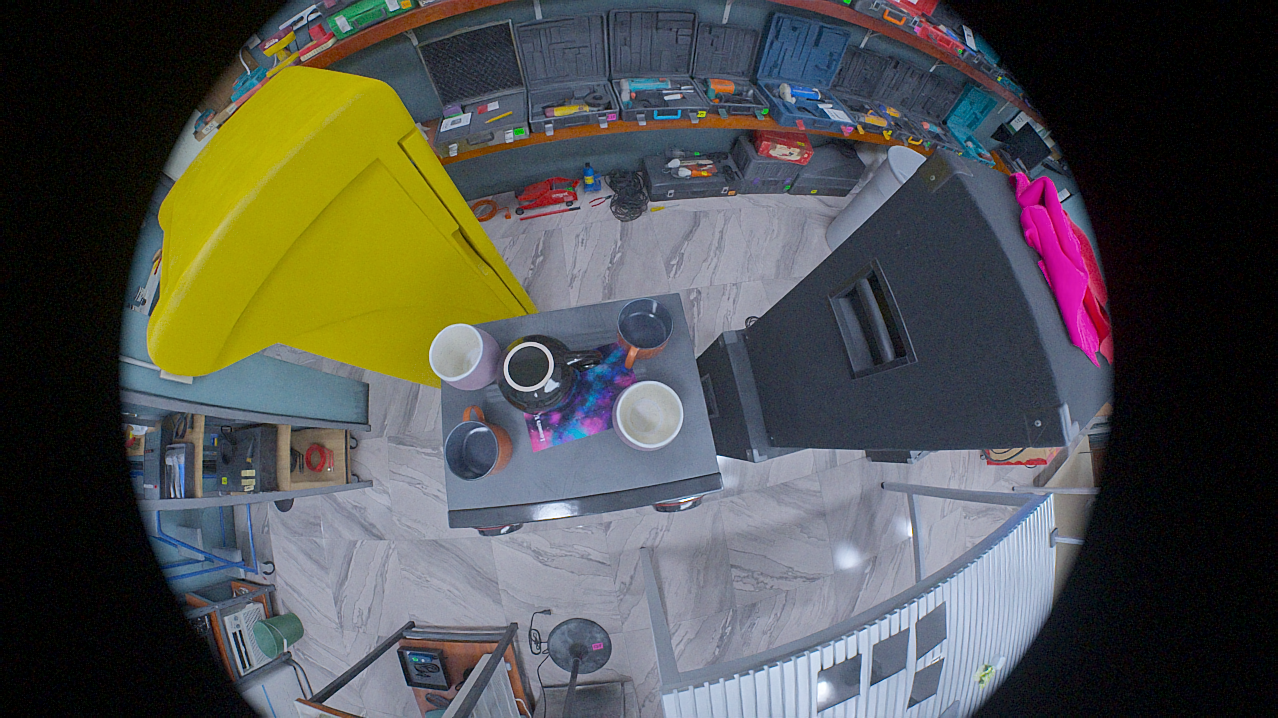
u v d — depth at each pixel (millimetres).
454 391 423
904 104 1203
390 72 892
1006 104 931
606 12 877
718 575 1257
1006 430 174
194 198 277
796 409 564
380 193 475
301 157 302
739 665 474
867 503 1320
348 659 1075
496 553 1287
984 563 450
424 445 1418
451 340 391
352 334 635
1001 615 396
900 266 283
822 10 626
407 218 566
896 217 270
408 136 437
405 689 1054
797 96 1155
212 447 833
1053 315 140
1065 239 130
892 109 1191
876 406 355
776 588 1229
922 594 459
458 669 1019
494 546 1296
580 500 382
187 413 558
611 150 1667
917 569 1038
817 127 1135
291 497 862
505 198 1826
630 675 1127
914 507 1105
